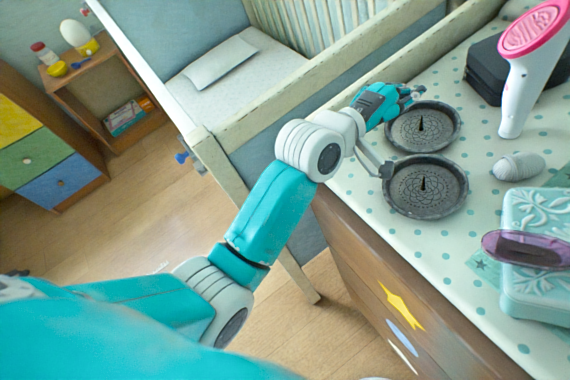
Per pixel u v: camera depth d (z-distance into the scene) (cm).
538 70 37.6
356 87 54.6
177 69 167.8
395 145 50.3
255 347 129.9
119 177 213.7
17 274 192.4
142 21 146.8
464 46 59.5
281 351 126.2
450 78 56.4
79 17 199.5
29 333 7.9
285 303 135.8
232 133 60.1
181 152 208.9
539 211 33.7
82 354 7.4
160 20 150.3
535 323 34.8
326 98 68.2
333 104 54.1
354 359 117.4
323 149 33.6
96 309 10.2
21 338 7.7
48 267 188.3
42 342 7.6
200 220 173.7
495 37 51.1
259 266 35.3
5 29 190.2
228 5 162.0
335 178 52.2
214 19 162.6
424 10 67.0
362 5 99.8
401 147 49.7
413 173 48.0
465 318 38.8
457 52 59.3
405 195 46.4
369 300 81.5
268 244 34.8
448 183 45.5
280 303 136.4
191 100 148.9
